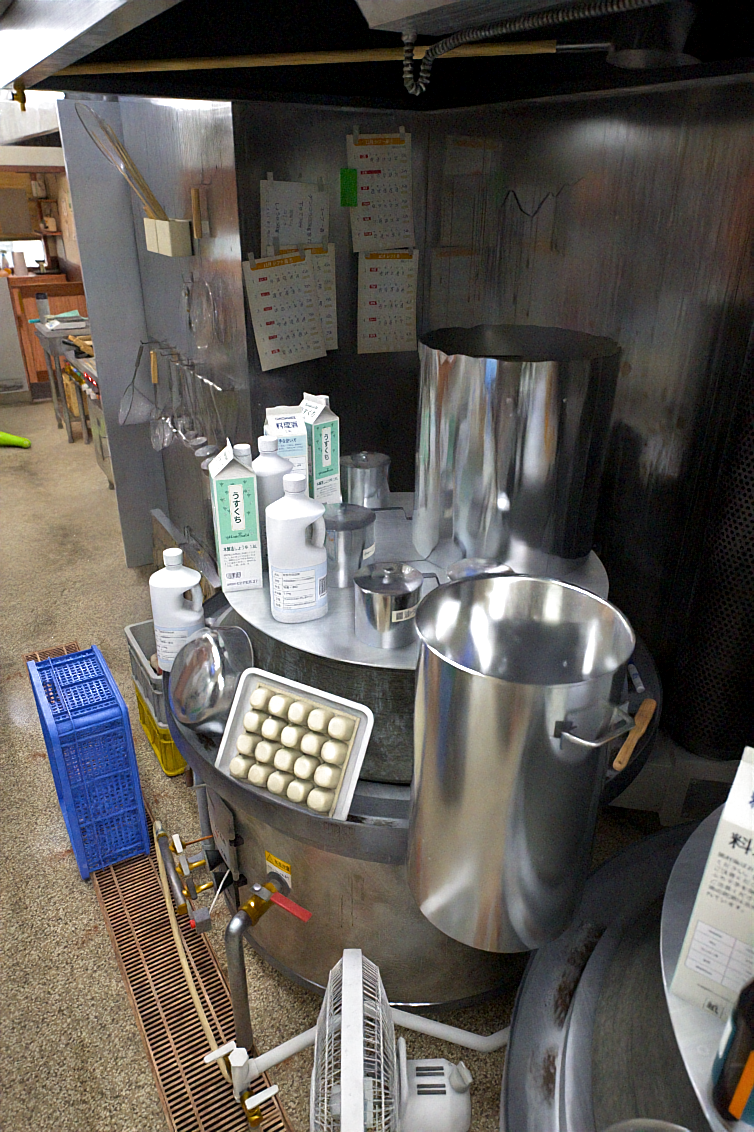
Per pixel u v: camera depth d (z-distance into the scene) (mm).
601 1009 1015
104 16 1005
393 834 1330
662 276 1800
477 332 1793
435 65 2312
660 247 1787
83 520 4341
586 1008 1041
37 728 2696
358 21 2171
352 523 1572
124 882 2110
